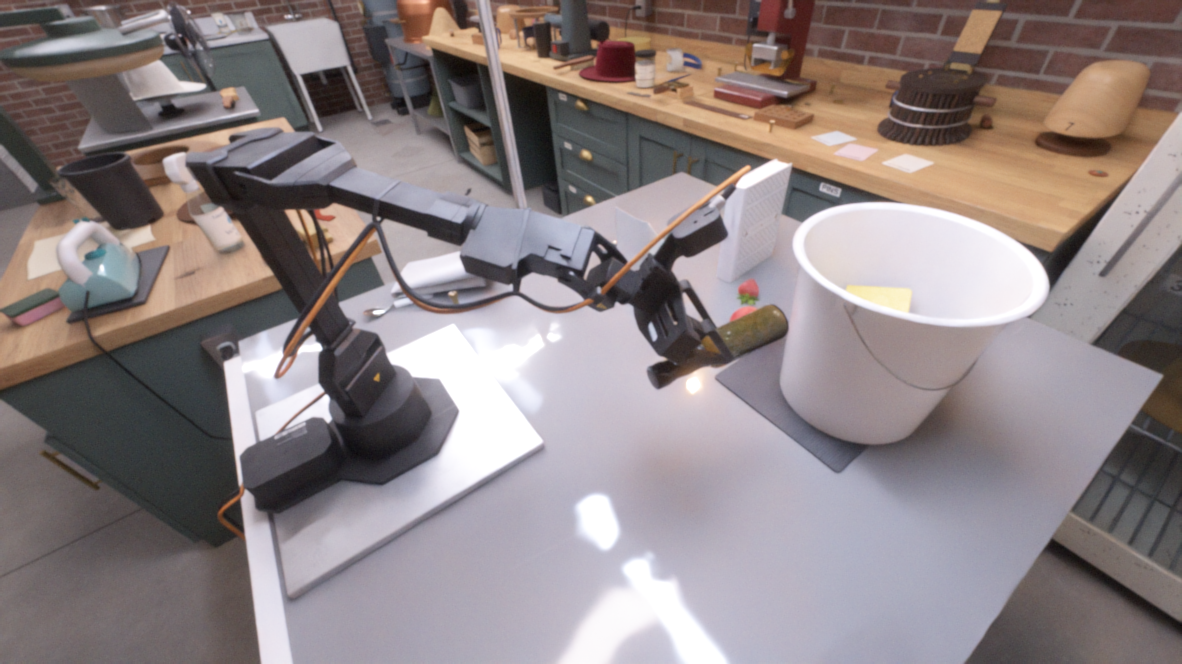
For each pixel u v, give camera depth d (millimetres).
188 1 4047
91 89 2061
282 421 765
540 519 627
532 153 3206
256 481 618
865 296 728
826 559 566
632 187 1988
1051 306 1035
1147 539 1221
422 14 3530
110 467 1162
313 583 573
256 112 2338
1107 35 1170
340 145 468
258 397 830
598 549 592
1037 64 1291
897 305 698
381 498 648
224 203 429
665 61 2164
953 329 499
